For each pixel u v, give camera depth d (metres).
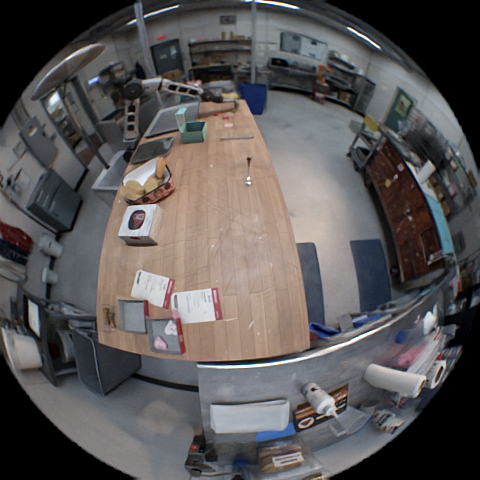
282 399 0.296
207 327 0.385
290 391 0.306
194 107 0.876
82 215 1.695
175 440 0.281
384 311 0.720
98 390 0.445
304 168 1.818
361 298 1.178
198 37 1.644
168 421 0.440
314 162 1.872
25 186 0.695
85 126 1.860
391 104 1.622
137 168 0.542
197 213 0.517
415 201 0.788
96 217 1.655
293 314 0.390
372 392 0.229
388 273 1.249
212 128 0.725
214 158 0.619
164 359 1.065
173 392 0.813
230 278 0.435
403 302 0.869
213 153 0.633
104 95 1.736
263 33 1.513
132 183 0.501
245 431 0.232
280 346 0.357
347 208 1.581
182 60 2.376
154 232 0.457
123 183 0.511
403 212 0.988
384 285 1.189
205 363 0.362
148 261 0.459
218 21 1.104
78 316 0.748
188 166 0.607
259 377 0.335
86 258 1.435
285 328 0.376
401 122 0.828
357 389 0.260
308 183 1.717
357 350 0.331
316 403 0.206
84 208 1.744
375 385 0.208
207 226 0.497
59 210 1.276
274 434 0.225
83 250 1.477
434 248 0.554
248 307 0.404
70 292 1.261
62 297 1.224
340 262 1.346
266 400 0.299
